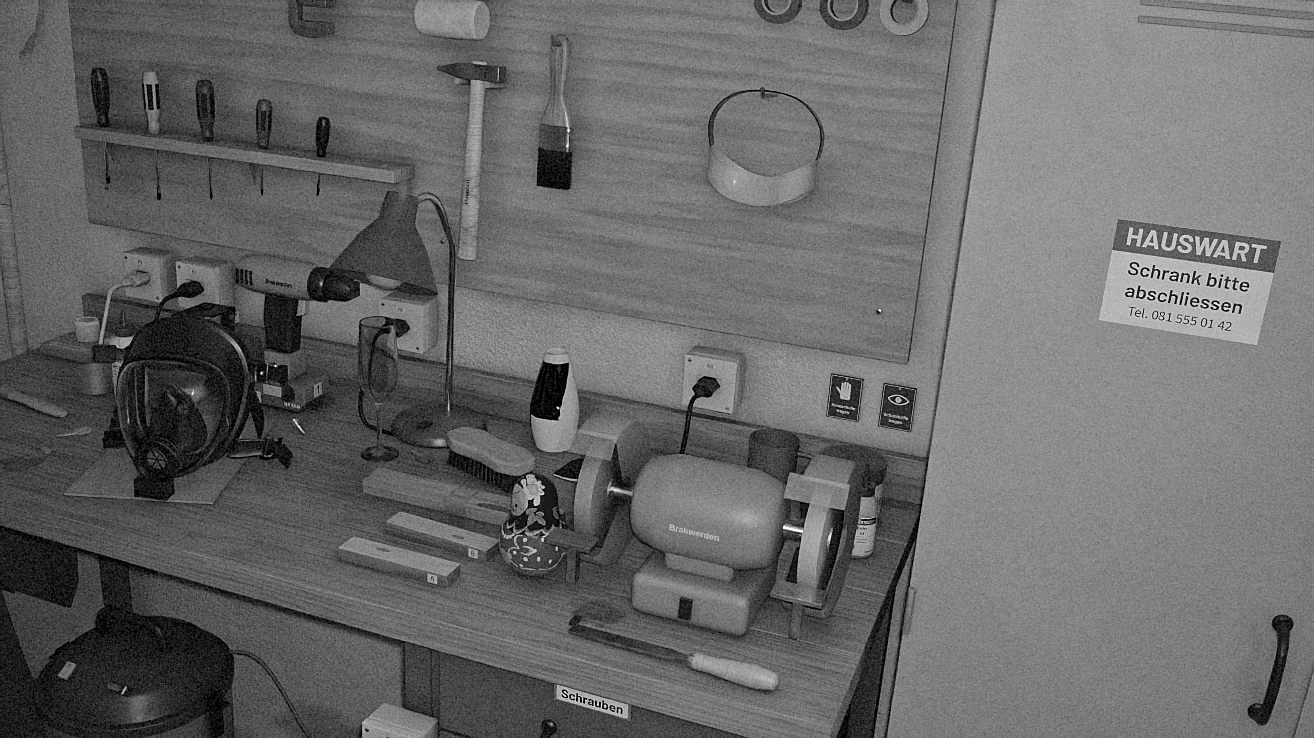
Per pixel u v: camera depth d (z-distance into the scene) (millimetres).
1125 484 1298
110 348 1828
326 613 1540
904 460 1844
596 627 1488
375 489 1777
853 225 1749
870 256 1754
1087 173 1217
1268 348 1206
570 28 1809
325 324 2182
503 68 1842
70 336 2264
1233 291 1201
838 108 1706
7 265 2309
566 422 1934
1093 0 1167
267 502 1740
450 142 1937
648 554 1666
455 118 1921
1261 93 1140
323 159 1970
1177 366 1242
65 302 2391
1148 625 1335
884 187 1716
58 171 2301
